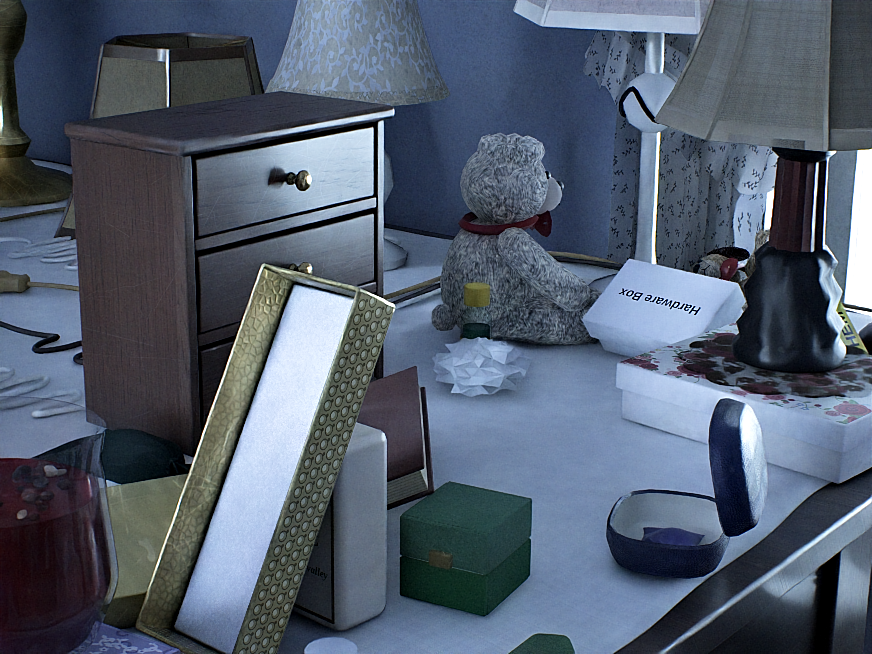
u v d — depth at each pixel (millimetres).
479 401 1115
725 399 846
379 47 1383
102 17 2099
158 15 2031
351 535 760
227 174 978
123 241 996
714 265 1296
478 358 1103
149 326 998
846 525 928
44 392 1124
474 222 1242
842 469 967
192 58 1530
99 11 2100
